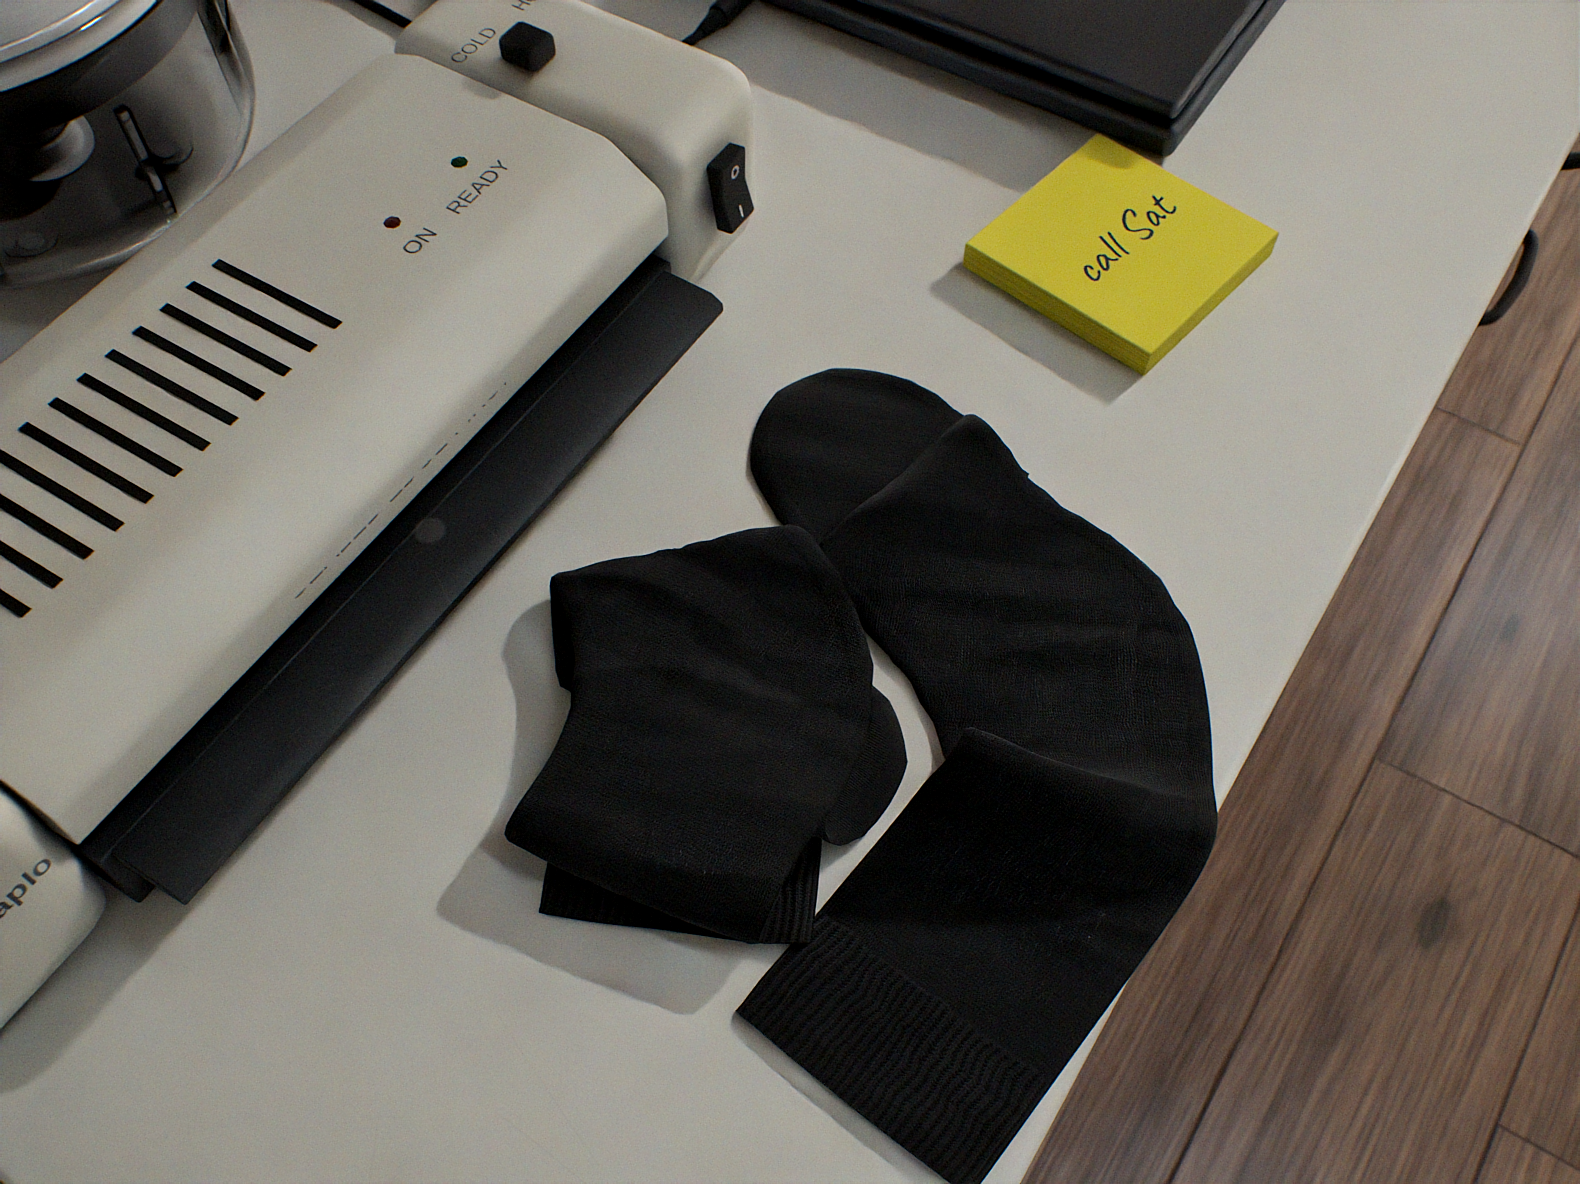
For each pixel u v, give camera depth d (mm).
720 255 479
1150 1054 1109
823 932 365
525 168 414
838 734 387
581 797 372
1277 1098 1092
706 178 443
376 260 396
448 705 402
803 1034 351
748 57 547
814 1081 348
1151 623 412
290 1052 352
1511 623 1310
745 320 477
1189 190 493
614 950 365
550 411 418
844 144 521
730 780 373
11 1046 353
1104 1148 1073
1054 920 366
